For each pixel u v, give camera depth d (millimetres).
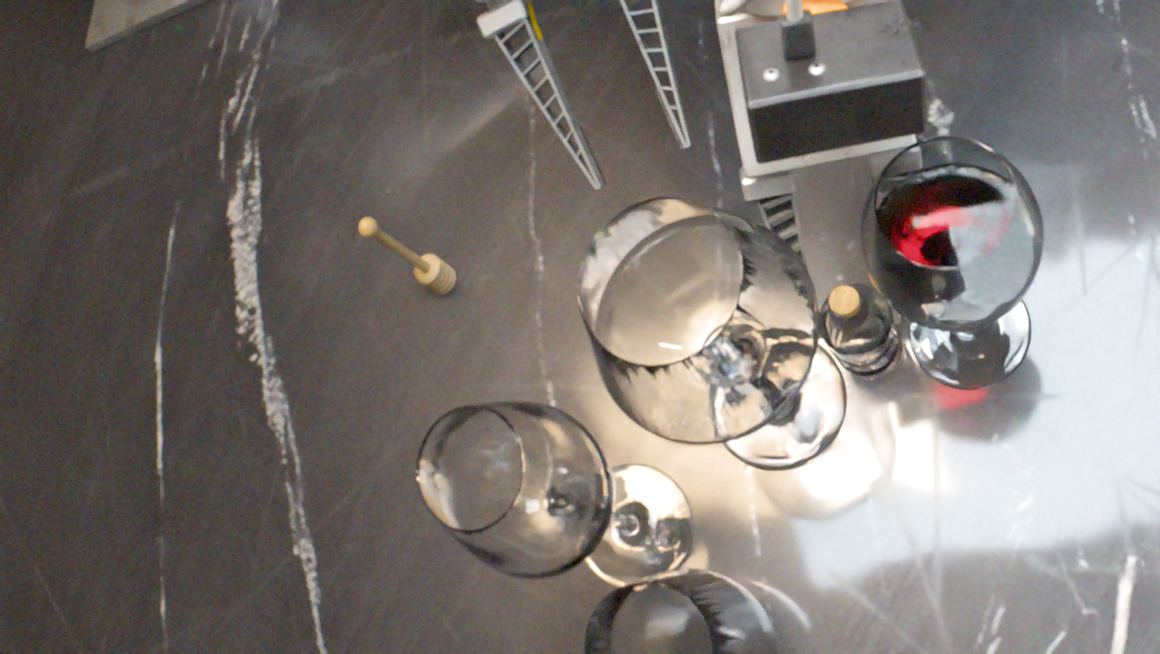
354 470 653
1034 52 746
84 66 753
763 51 420
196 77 746
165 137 729
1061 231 708
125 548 626
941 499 657
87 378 665
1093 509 656
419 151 723
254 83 743
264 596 623
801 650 628
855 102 417
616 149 723
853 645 630
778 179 546
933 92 737
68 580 614
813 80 411
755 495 656
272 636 615
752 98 404
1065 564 646
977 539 650
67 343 674
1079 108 734
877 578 642
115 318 681
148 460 648
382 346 680
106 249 699
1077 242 706
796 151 427
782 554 646
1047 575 644
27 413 654
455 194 713
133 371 669
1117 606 639
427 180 717
